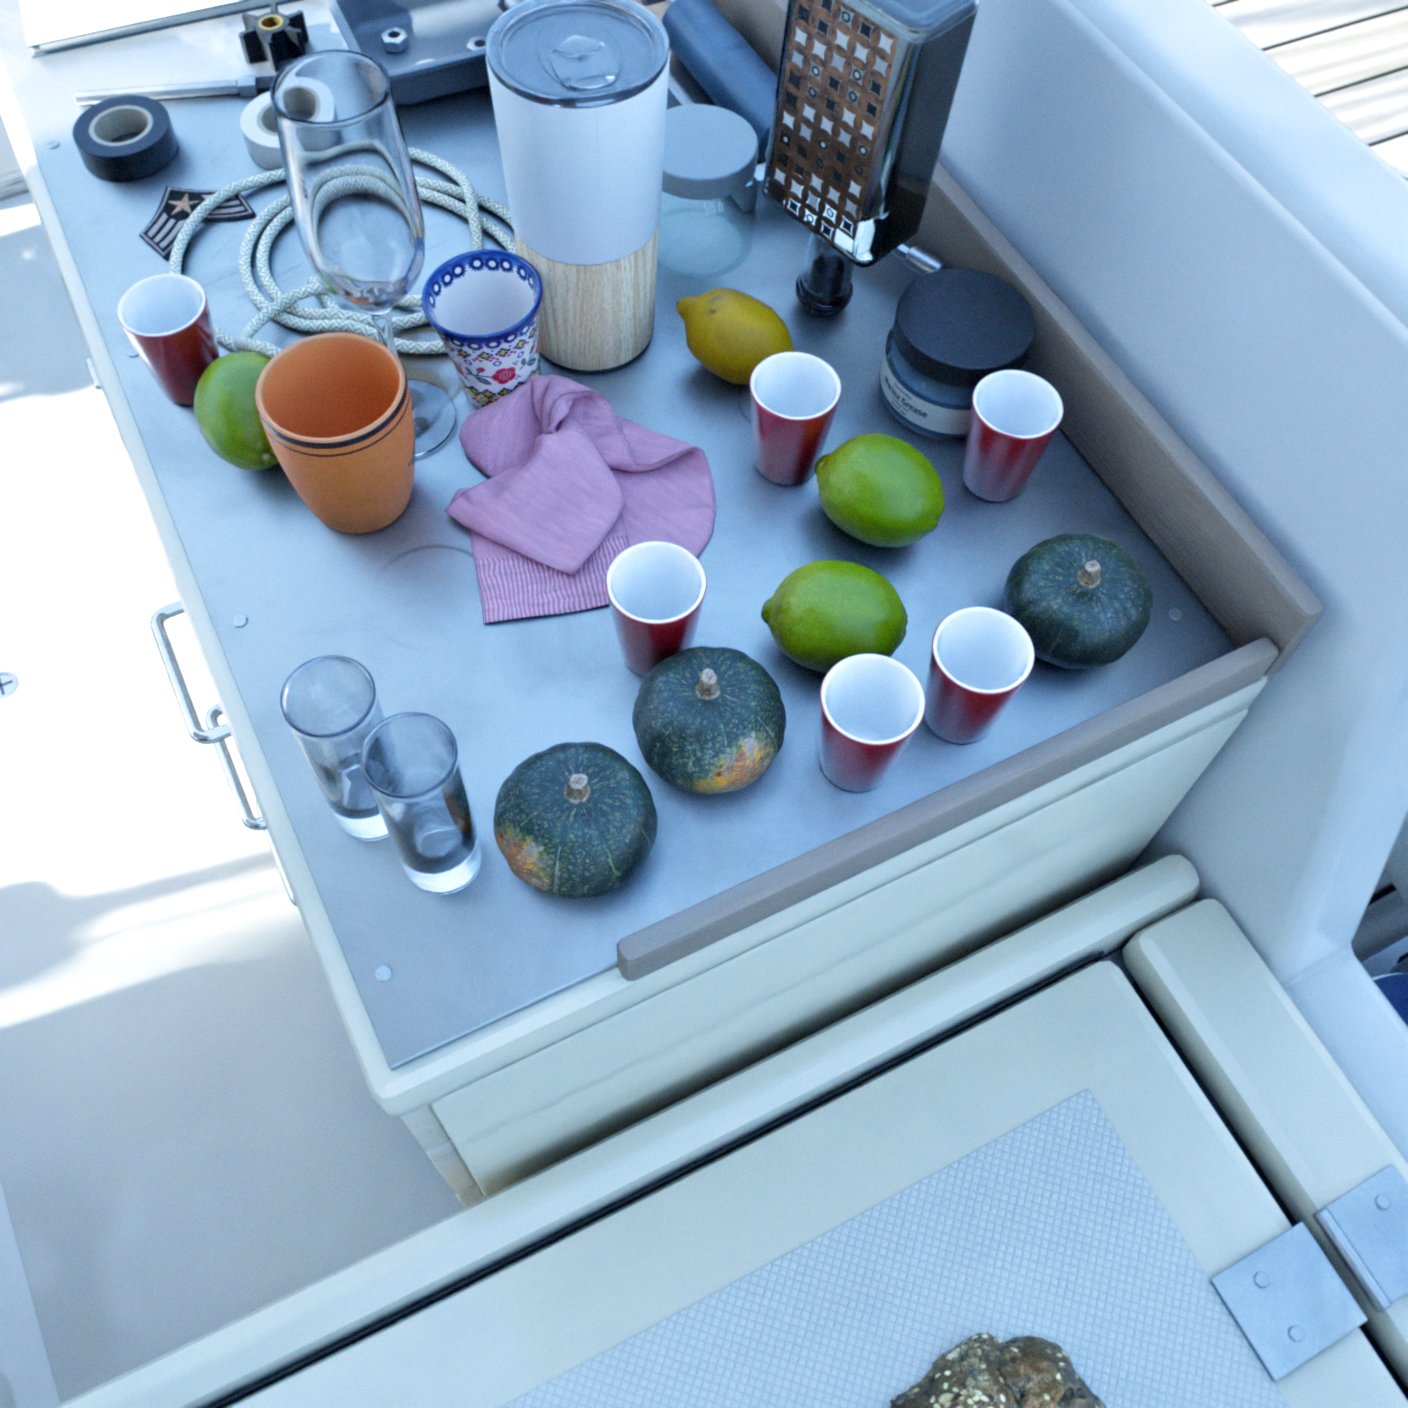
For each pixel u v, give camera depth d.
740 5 0.923
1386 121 2.299
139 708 1.648
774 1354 0.716
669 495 0.743
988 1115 0.784
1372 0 2.481
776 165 0.734
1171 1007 0.829
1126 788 0.744
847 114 0.671
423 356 0.793
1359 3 2.474
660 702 0.629
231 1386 0.707
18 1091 1.415
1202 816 0.847
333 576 0.714
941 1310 0.729
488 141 0.890
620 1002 0.623
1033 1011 0.816
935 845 0.660
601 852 0.594
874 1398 0.707
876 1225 0.751
